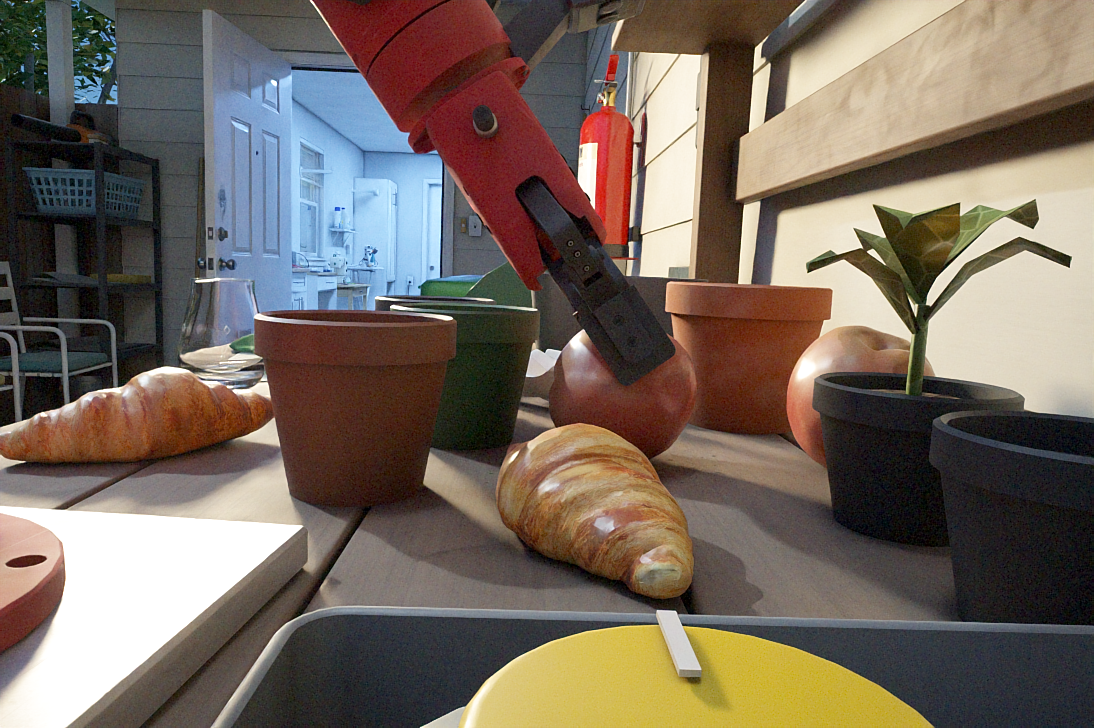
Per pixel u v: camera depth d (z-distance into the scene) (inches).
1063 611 8.15
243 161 150.08
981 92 17.97
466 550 11.12
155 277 174.86
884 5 27.00
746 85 39.24
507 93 14.43
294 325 12.04
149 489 13.40
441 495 13.73
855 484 12.42
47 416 14.70
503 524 12.31
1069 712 6.24
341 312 15.06
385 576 10.08
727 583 10.30
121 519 10.18
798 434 16.41
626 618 6.06
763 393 19.89
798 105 30.21
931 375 15.27
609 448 11.38
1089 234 16.72
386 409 12.57
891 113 22.41
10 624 6.73
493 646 6.05
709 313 19.61
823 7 32.19
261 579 8.84
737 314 19.26
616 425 15.12
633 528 9.78
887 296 12.78
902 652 6.14
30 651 6.74
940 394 13.88
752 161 36.15
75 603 7.70
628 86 90.52
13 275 151.36
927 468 11.67
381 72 15.05
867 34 28.24
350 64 171.28
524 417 21.27
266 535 9.80
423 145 16.37
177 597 7.92
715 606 9.56
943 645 6.14
